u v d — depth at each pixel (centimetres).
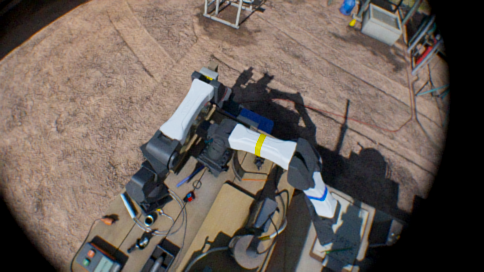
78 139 146.5
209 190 78.9
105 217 69.7
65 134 147.7
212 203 76.2
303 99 185.2
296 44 231.5
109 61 194.5
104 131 152.3
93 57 196.2
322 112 178.4
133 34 220.1
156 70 192.0
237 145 60.4
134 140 150.2
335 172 146.8
